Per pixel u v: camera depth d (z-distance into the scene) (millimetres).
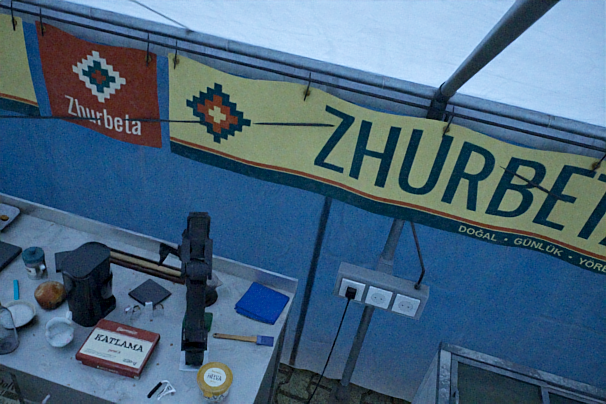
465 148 1623
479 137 1592
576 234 1702
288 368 2696
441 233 1969
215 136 1862
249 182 2071
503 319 2112
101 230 2034
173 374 1612
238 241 2268
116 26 1774
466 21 869
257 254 2284
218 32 1578
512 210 1730
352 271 1856
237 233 2250
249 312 1841
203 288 1474
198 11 1265
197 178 2123
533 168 1614
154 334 1667
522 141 1630
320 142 1767
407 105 1665
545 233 1743
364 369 2526
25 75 1918
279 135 1788
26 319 1676
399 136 1658
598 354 2094
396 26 1007
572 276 1916
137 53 1746
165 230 2365
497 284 2031
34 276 1820
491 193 1706
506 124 1612
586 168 1567
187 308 1515
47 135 2197
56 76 1885
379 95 1601
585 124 1525
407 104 1591
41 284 1754
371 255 2130
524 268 1965
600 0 636
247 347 1731
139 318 1765
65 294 1776
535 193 1667
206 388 1515
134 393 1543
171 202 2261
